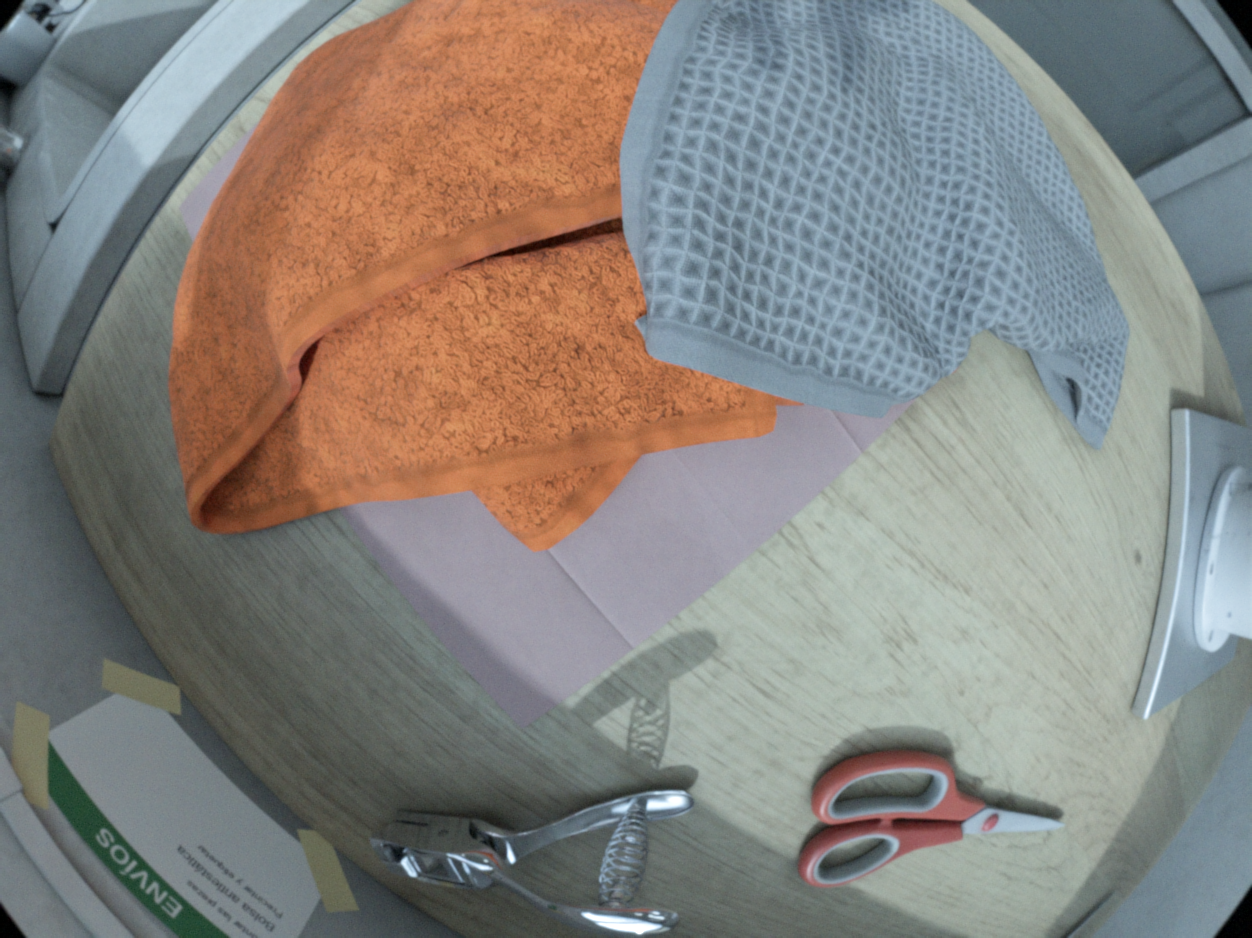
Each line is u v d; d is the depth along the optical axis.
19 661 0.087
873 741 0.172
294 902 0.127
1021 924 0.175
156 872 0.085
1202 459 0.155
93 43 0.221
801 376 0.142
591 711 0.171
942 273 0.143
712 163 0.116
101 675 0.131
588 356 0.137
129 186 0.167
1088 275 0.144
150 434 0.169
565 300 0.133
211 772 0.150
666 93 0.114
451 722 0.171
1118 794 0.174
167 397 0.169
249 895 0.112
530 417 0.133
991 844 0.173
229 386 0.147
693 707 0.171
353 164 0.112
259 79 0.192
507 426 0.132
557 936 0.173
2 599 0.093
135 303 0.168
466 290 0.124
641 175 0.118
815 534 0.170
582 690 0.171
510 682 0.170
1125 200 0.169
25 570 0.116
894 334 0.140
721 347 0.127
